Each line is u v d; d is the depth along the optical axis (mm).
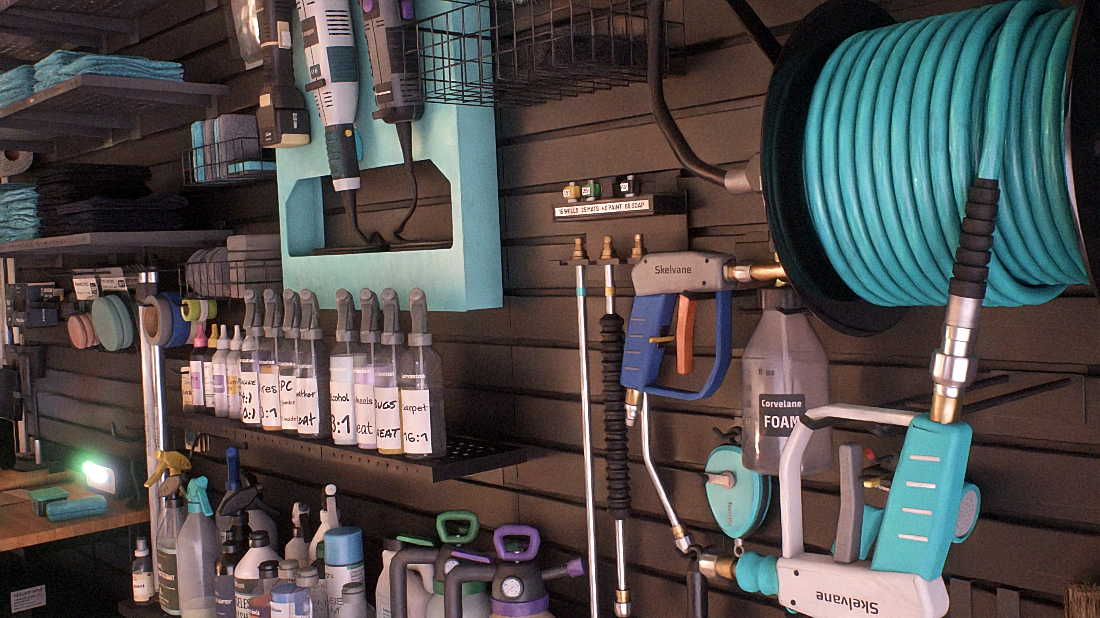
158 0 2425
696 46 1348
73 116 2539
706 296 1207
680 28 1347
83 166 2276
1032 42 762
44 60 2297
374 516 1952
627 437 1463
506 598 1460
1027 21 791
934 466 773
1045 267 783
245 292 1890
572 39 1204
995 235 782
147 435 2486
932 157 774
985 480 1091
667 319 1265
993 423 1081
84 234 2103
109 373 2885
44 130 2668
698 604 1322
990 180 740
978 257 747
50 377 3247
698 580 1321
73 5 2444
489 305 1620
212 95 2318
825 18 900
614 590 1501
